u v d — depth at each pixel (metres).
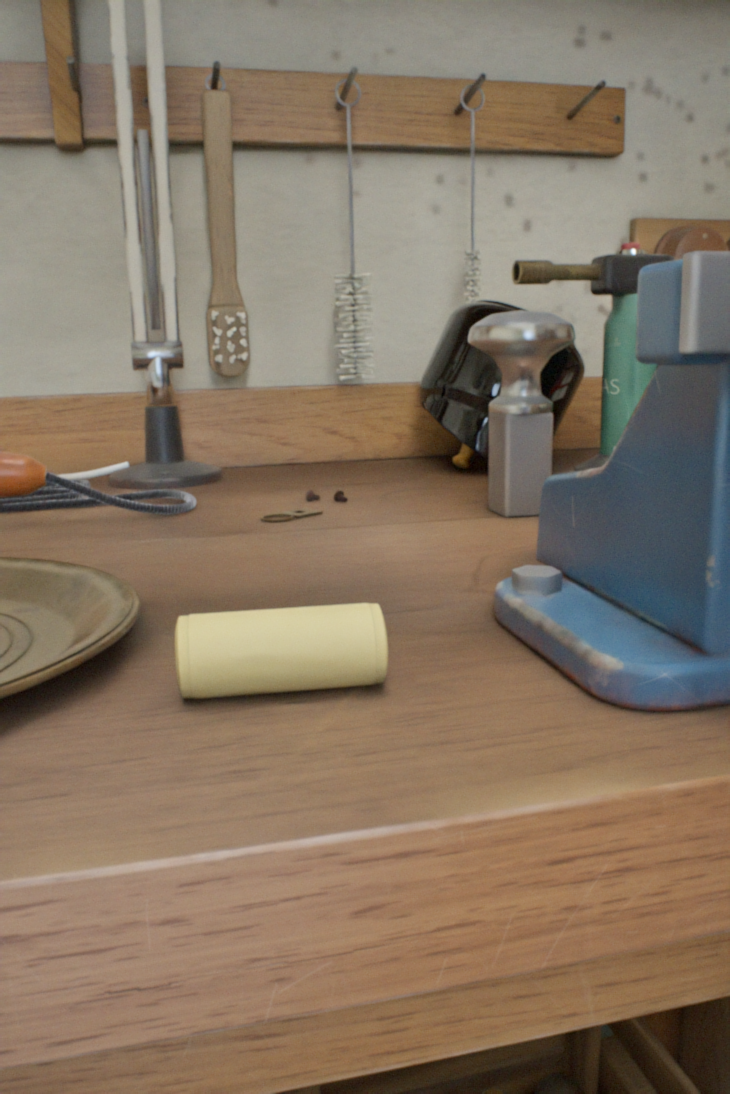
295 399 0.776
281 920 0.187
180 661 0.248
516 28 0.800
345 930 0.191
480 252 0.772
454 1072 0.871
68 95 0.693
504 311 0.678
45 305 0.759
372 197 0.804
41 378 0.771
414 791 0.204
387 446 0.804
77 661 0.258
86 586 0.350
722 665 0.242
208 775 0.214
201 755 0.224
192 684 0.250
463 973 0.201
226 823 0.192
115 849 0.182
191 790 0.206
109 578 0.350
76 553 0.457
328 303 0.815
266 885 0.184
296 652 0.252
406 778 0.210
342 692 0.264
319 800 0.201
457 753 0.222
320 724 0.241
